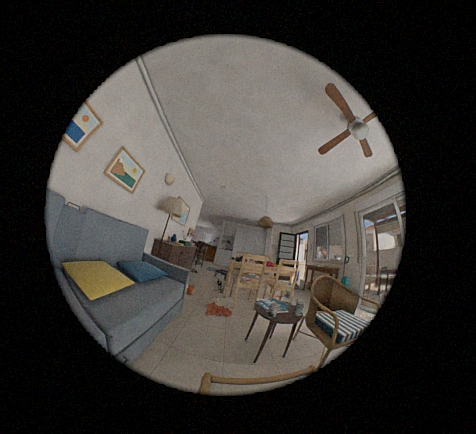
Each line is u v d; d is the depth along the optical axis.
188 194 2.701
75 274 0.208
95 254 0.494
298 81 0.426
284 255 3.836
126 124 0.638
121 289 0.459
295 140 1.098
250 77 0.538
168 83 0.607
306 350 0.378
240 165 1.903
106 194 0.699
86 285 0.220
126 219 1.020
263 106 0.819
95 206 0.594
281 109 0.785
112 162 0.660
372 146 0.491
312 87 0.416
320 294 0.743
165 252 1.563
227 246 5.632
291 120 0.865
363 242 1.114
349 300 0.485
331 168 1.224
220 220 6.463
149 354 0.270
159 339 0.446
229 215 5.102
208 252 5.551
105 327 0.145
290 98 0.628
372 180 0.873
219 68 0.483
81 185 0.417
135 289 0.553
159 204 1.651
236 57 0.359
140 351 0.233
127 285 0.499
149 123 0.920
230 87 0.679
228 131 1.265
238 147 1.513
